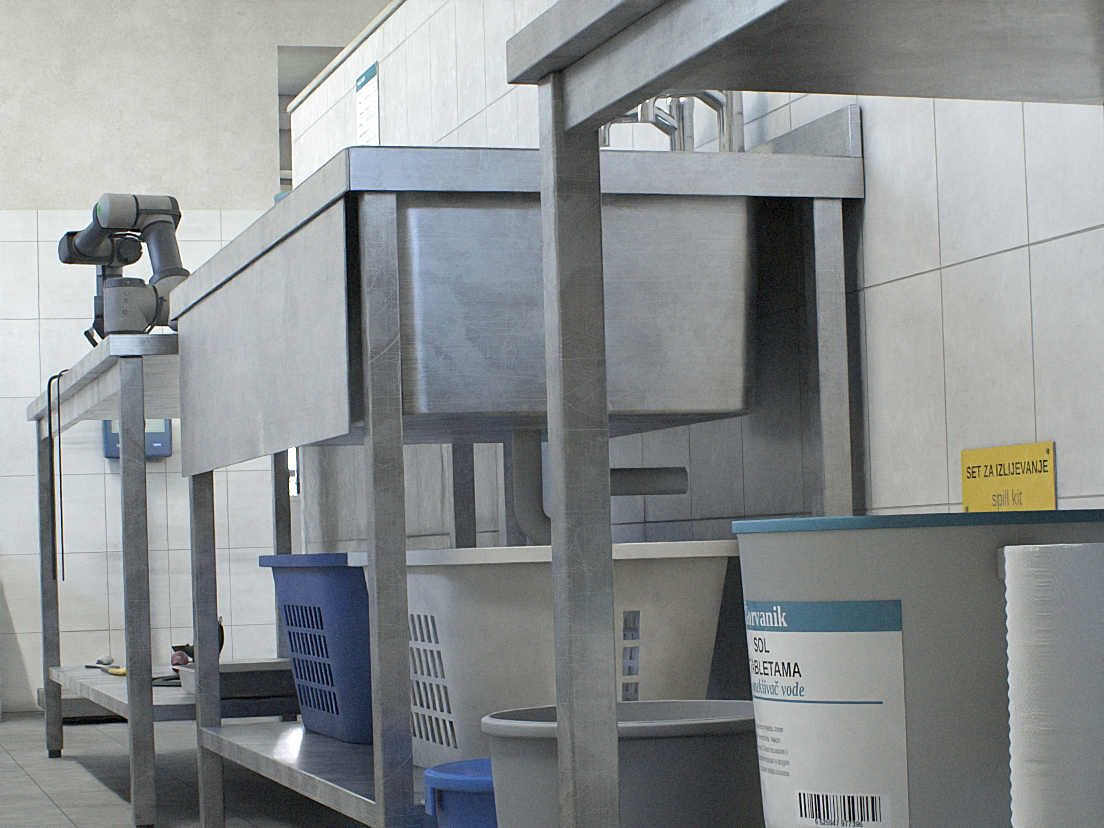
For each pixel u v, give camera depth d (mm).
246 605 7858
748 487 3116
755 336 2767
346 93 5410
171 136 7804
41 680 7652
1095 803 1342
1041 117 2336
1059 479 2327
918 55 1887
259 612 7871
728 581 3195
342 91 5451
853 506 2800
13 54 7649
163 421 7679
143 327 5100
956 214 2521
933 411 2590
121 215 5195
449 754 2843
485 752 2748
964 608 1647
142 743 4079
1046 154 2330
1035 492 2368
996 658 1651
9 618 7624
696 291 2720
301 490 6032
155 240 5212
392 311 2582
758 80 1976
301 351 2848
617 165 2649
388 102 5012
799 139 2879
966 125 2492
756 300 2769
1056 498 2332
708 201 2721
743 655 3149
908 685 1654
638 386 2702
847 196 2732
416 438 3114
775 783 1740
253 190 7884
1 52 7637
